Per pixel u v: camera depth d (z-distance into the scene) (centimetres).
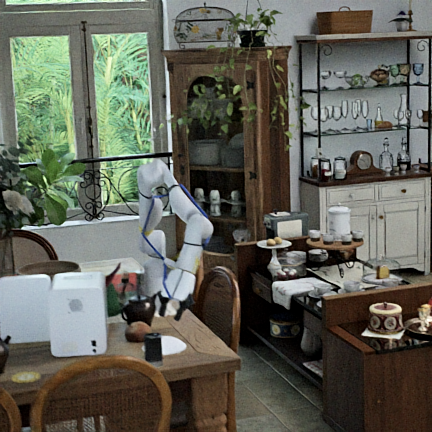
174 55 620.7
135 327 346.4
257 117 598.0
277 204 627.4
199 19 617.5
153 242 376.4
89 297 327.4
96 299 327.8
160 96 672.5
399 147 728.4
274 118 581.8
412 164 731.4
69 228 654.3
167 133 679.0
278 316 547.4
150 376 286.2
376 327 427.4
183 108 626.0
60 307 327.2
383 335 425.8
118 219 666.8
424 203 702.3
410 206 698.8
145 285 382.2
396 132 725.3
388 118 720.9
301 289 503.2
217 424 330.9
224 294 379.4
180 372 318.5
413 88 723.4
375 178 683.4
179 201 335.5
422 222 704.6
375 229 692.5
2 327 345.6
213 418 330.9
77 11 643.0
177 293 323.0
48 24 638.2
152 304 360.3
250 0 668.4
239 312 359.9
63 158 609.6
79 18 644.3
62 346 335.0
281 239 553.0
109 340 349.0
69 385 279.9
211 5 659.7
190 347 338.0
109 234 664.5
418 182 697.4
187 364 320.6
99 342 330.9
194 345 339.9
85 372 278.2
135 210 681.2
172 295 323.4
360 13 662.8
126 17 654.7
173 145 635.8
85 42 647.3
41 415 280.3
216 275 384.3
